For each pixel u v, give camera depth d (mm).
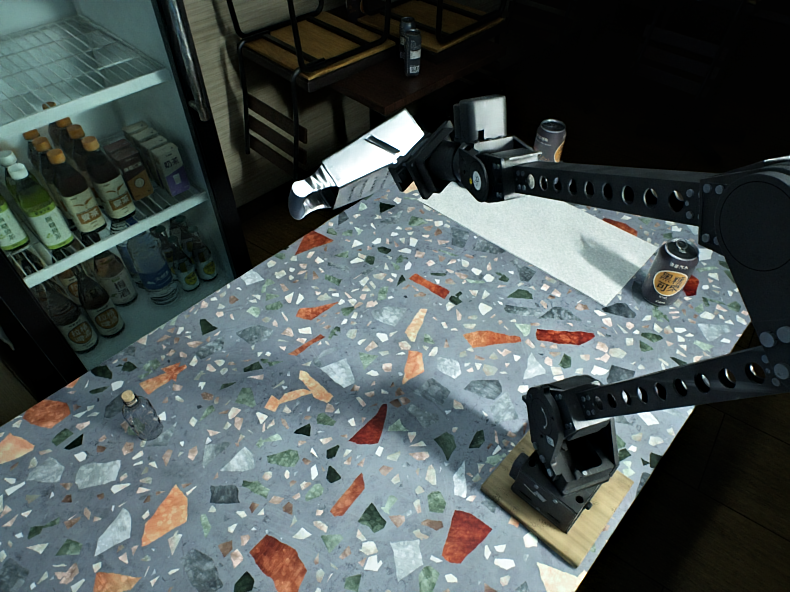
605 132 2938
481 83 2234
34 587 688
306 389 886
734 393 402
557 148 1218
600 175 492
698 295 1027
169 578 695
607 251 1105
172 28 1152
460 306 1008
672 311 1000
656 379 483
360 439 826
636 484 778
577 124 2994
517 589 686
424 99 2882
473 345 947
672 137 2904
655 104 3143
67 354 1394
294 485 777
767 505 1570
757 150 2819
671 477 1627
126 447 817
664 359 927
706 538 1508
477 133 710
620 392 541
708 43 2231
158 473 789
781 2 2189
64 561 708
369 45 1771
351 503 760
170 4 1071
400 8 2027
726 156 2782
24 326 1270
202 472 791
